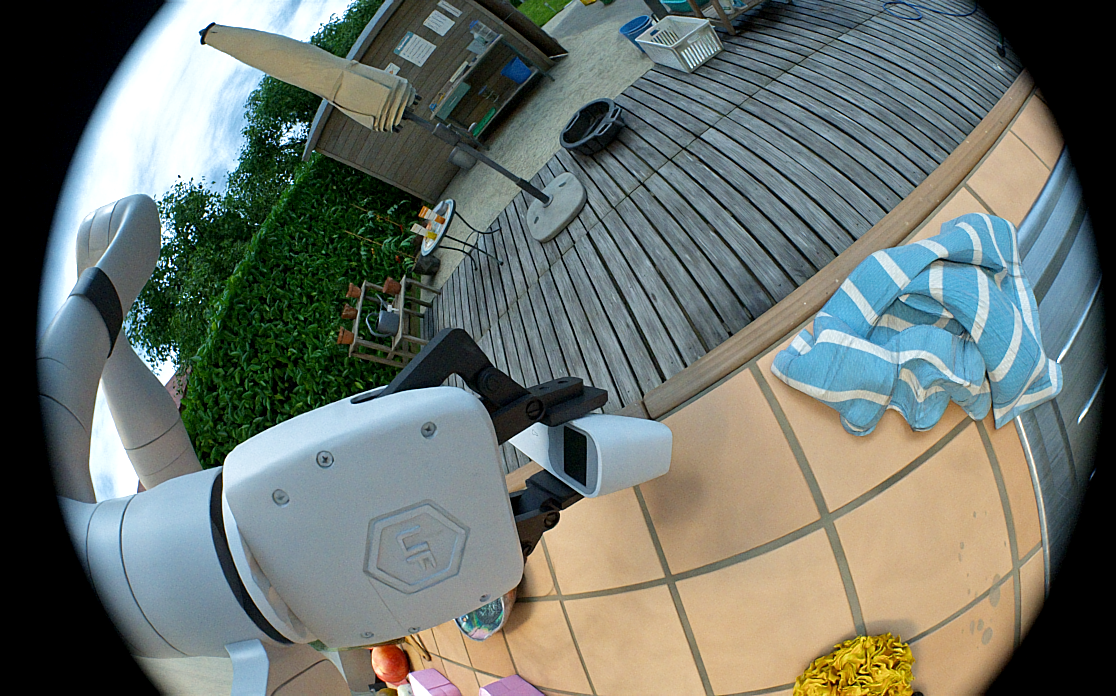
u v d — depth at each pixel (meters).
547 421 0.142
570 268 1.702
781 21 0.994
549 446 0.170
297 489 0.064
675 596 0.174
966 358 0.072
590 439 0.142
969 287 0.067
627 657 0.175
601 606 0.206
